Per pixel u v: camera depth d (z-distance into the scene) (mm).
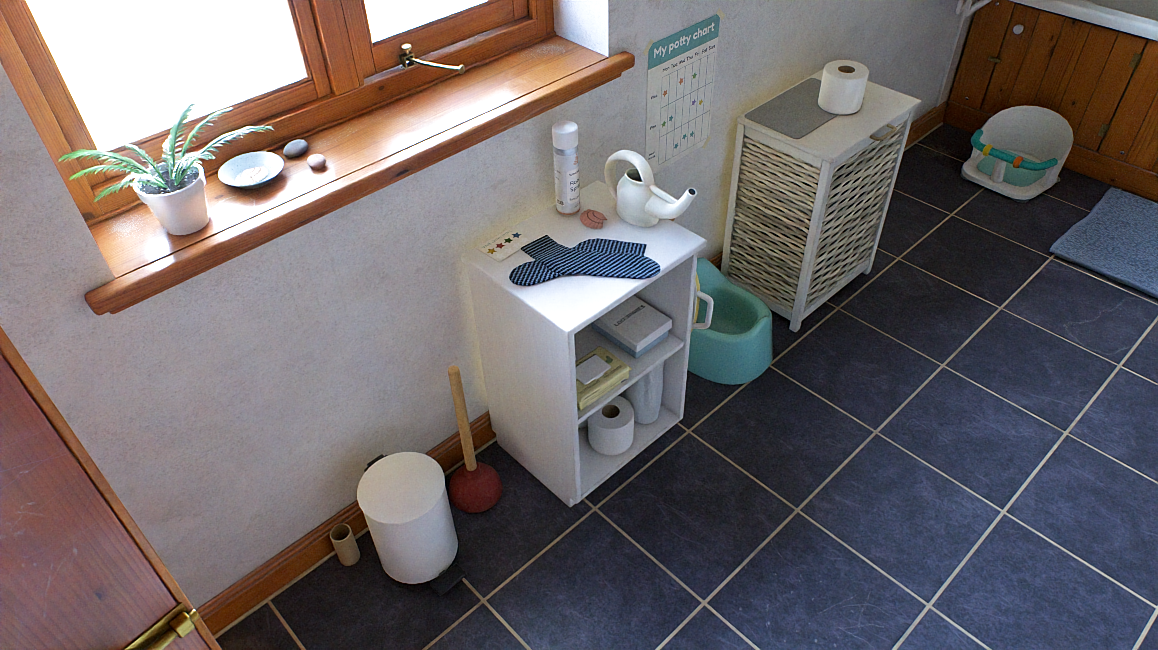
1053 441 2094
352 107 1585
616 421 1957
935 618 1752
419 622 1771
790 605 1781
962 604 1775
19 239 1125
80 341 1254
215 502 1601
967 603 1776
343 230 1499
